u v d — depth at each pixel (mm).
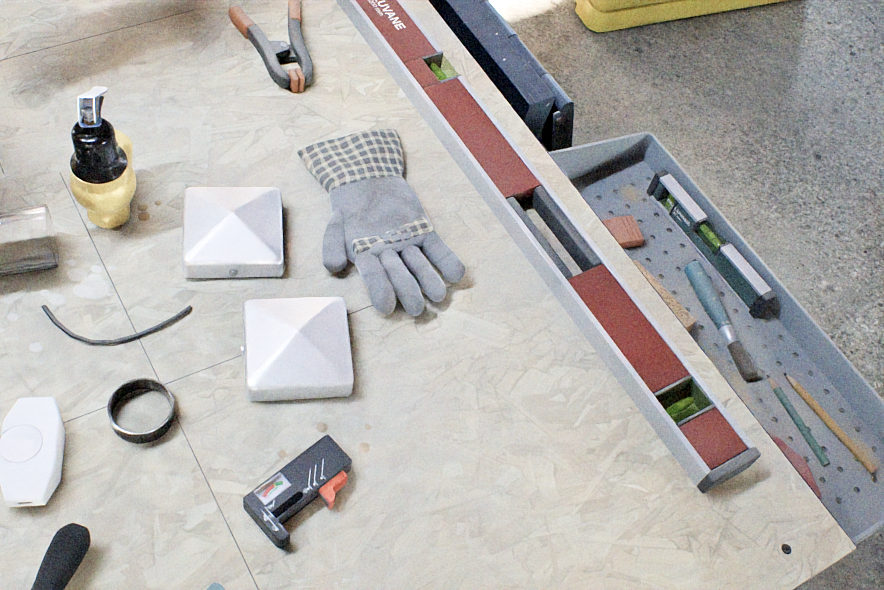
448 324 1029
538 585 882
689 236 1289
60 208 1042
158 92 1158
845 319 2353
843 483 1118
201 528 867
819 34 2984
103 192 977
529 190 1120
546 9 2860
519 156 1145
